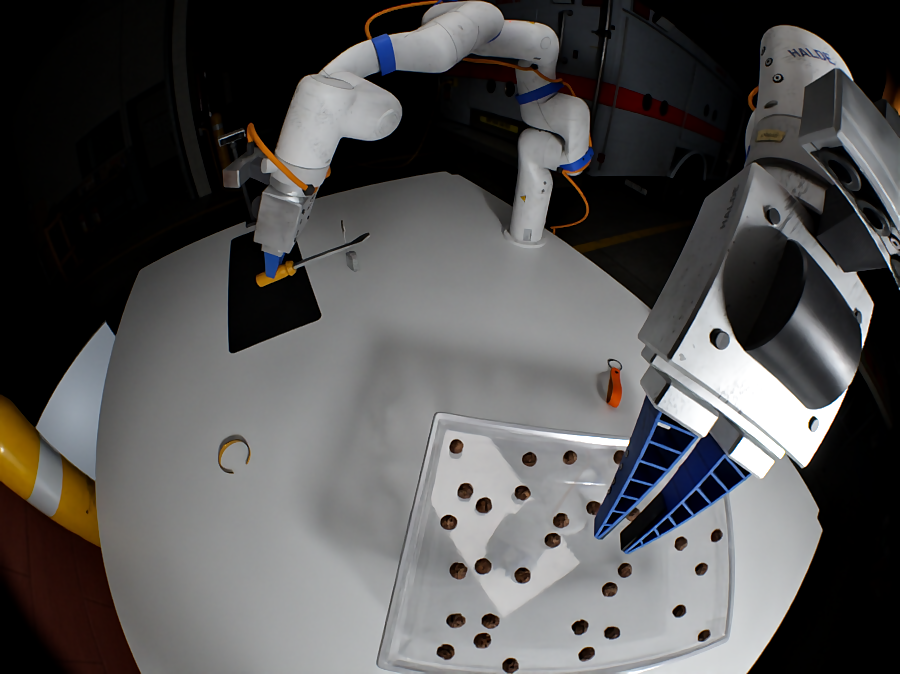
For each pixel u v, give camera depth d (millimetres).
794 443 71
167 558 282
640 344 620
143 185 3372
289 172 308
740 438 91
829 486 895
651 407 117
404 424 487
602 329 645
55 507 167
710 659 192
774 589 235
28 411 832
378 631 284
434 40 310
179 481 375
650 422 113
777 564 269
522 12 1644
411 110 6896
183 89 2043
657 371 117
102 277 2092
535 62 441
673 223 2948
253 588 295
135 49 1330
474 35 328
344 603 305
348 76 310
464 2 308
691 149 2351
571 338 623
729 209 80
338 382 532
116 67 1278
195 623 225
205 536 327
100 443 371
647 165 2206
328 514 384
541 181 713
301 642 256
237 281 713
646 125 1865
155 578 249
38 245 1633
